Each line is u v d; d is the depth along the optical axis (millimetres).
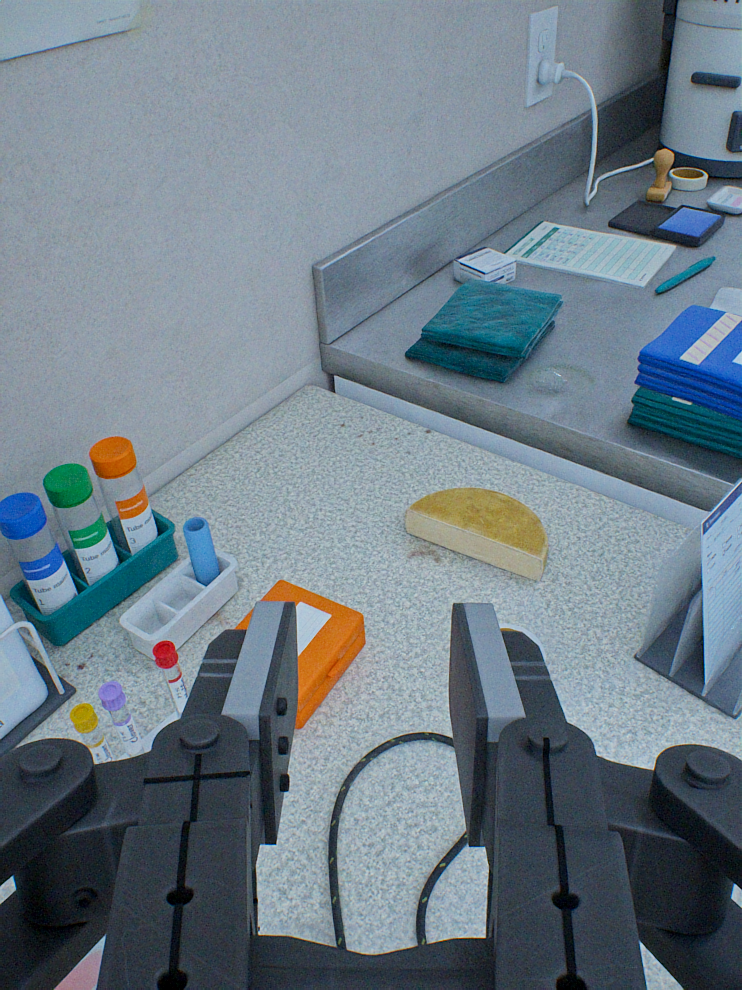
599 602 696
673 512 802
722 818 87
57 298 681
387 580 732
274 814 113
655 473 791
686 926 94
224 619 707
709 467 766
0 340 651
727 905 95
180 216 756
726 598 607
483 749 109
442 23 971
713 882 92
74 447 750
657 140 1545
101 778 101
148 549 723
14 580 746
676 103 1361
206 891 71
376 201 990
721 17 1228
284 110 814
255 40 752
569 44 1245
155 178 718
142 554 719
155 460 841
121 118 668
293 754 598
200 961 64
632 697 619
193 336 824
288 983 69
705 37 1262
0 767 95
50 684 653
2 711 605
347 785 570
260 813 110
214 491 846
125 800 97
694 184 1318
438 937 490
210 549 688
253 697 111
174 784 92
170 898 71
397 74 937
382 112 940
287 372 967
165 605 681
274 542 780
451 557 750
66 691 647
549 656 655
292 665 137
